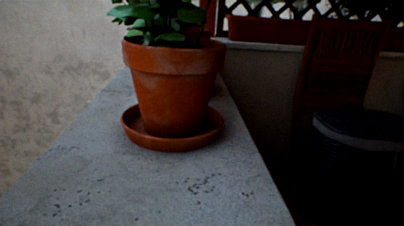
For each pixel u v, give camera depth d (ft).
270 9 5.781
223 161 1.167
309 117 5.918
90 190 0.934
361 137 4.037
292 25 5.239
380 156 4.225
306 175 5.078
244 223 0.836
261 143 6.091
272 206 0.917
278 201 0.943
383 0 5.248
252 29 5.236
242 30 5.230
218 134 1.409
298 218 5.045
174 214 0.854
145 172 1.055
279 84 5.579
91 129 1.370
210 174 1.070
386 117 4.843
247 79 5.494
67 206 0.855
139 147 1.232
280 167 6.378
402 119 4.863
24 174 0.992
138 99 1.264
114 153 1.170
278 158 6.276
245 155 1.226
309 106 5.656
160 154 1.188
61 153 1.142
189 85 1.143
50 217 0.808
